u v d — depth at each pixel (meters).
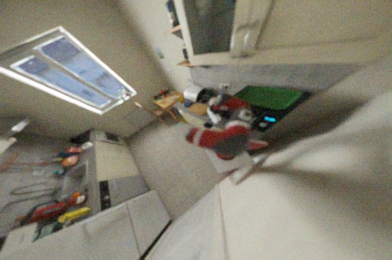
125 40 1.363
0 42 0.904
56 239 0.562
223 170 0.794
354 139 0.337
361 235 0.158
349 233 0.168
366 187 0.205
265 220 0.308
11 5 0.826
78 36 1.122
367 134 0.318
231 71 0.847
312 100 0.644
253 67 0.704
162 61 1.473
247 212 0.401
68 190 1.124
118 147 2.006
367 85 0.453
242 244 0.293
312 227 0.211
